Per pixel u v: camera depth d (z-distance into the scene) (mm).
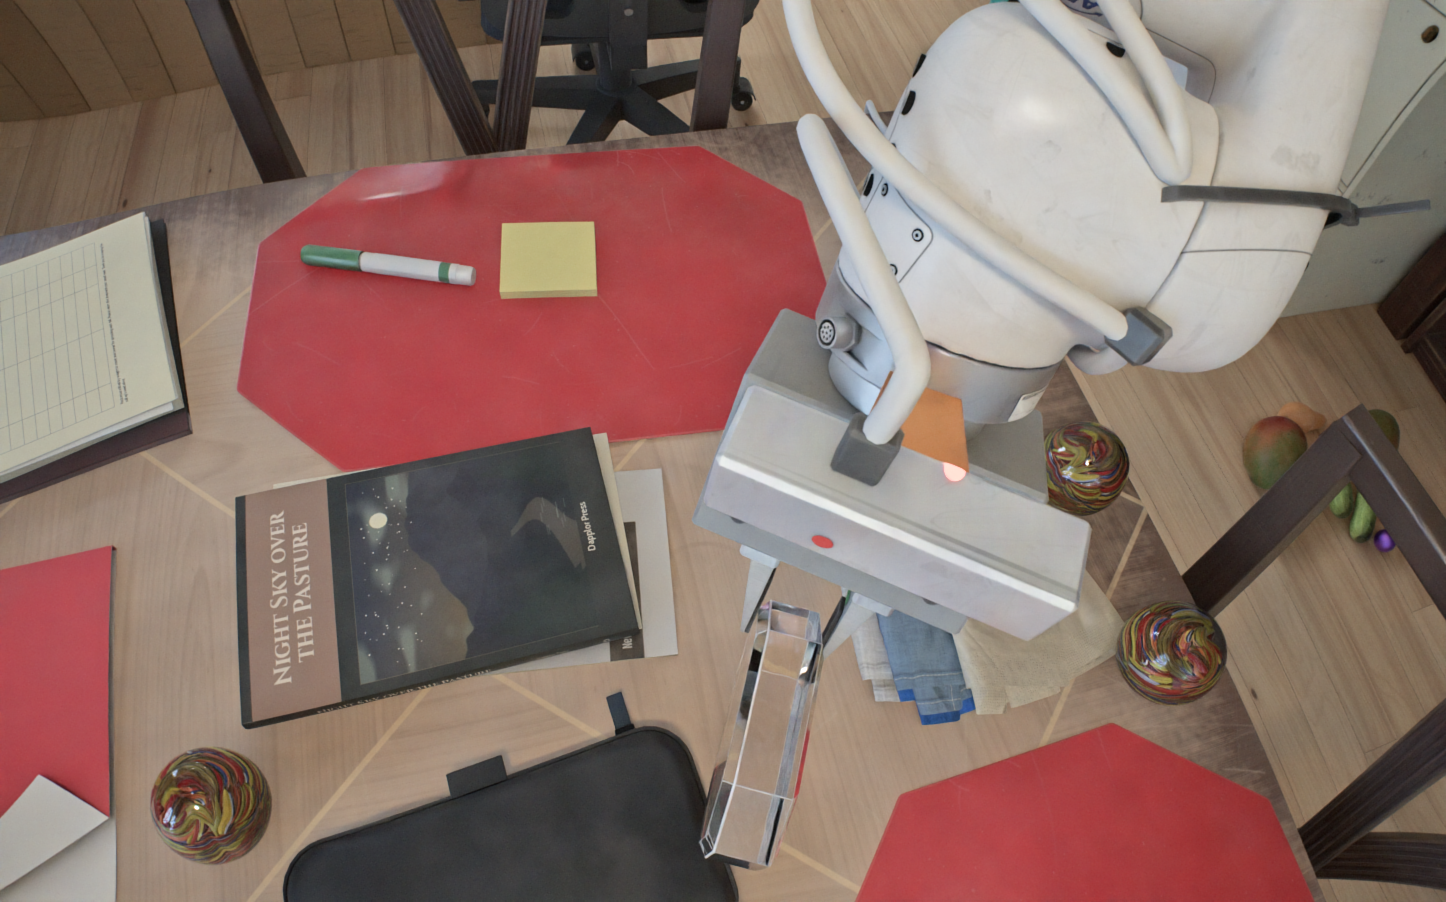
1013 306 235
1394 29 1303
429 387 652
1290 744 1325
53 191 1743
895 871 504
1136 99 201
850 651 573
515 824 470
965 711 553
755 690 326
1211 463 1593
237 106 783
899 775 535
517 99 851
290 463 614
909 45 2187
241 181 1780
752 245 753
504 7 1335
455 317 688
